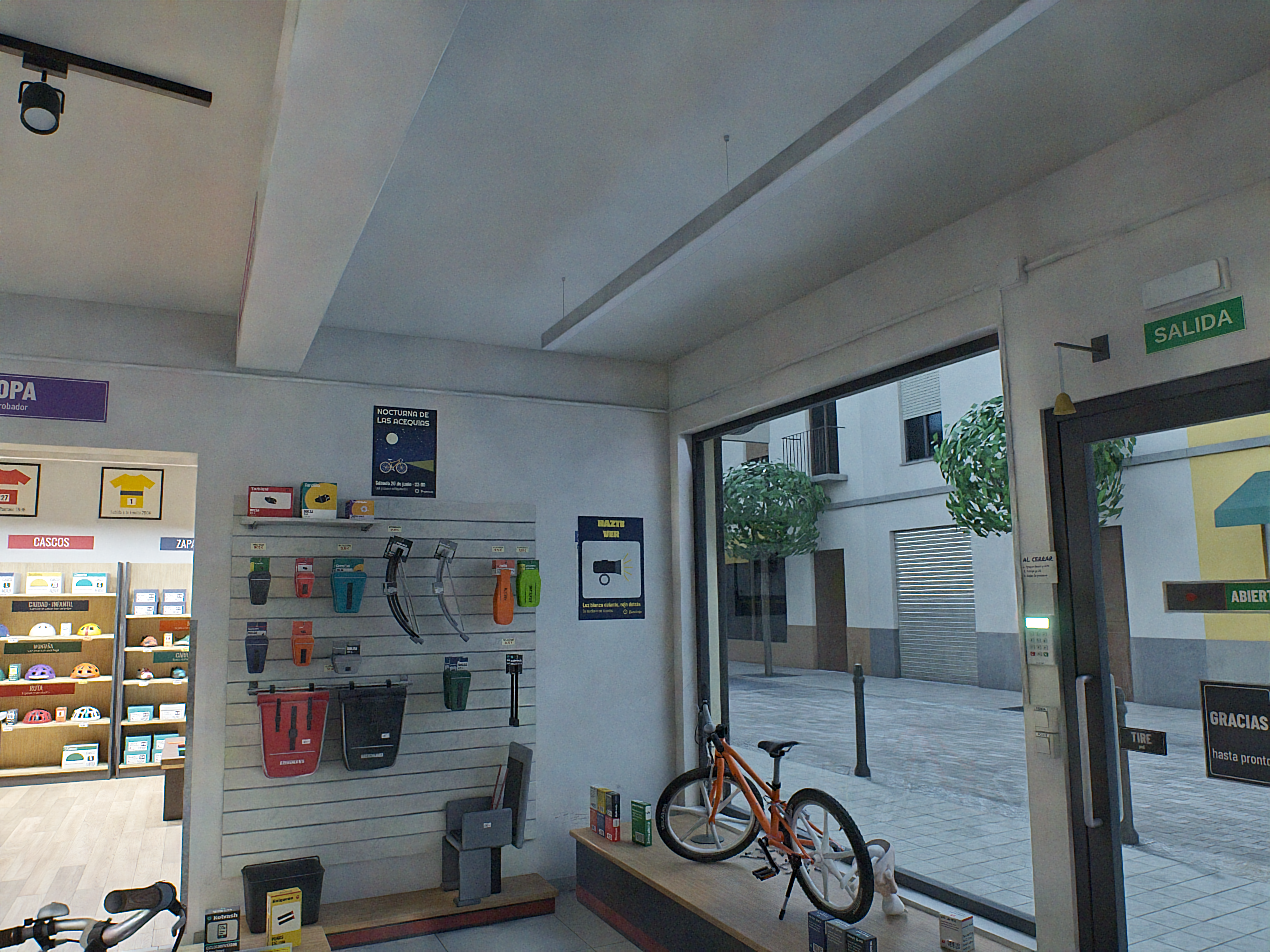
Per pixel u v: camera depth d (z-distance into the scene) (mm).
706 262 3813
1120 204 2781
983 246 3282
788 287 4139
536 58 2337
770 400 4488
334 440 4570
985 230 3276
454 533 4767
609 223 3397
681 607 5218
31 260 3638
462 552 4773
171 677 8389
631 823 4807
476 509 4836
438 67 2368
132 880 4994
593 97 2528
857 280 3921
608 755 5012
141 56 2282
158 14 2117
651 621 5233
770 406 4616
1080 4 2129
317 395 4560
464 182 3039
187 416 4280
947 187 3121
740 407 4736
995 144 2817
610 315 4521
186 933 4004
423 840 4500
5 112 2522
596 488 5183
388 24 1779
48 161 2817
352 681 4398
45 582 7826
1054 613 2942
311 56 1880
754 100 2554
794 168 2381
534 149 2821
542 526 5009
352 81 1976
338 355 4632
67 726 8042
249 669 4136
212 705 4173
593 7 2134
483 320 4570
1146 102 2568
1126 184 2764
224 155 2814
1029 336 3080
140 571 8461
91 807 6775
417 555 4666
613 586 5151
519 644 4848
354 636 4487
